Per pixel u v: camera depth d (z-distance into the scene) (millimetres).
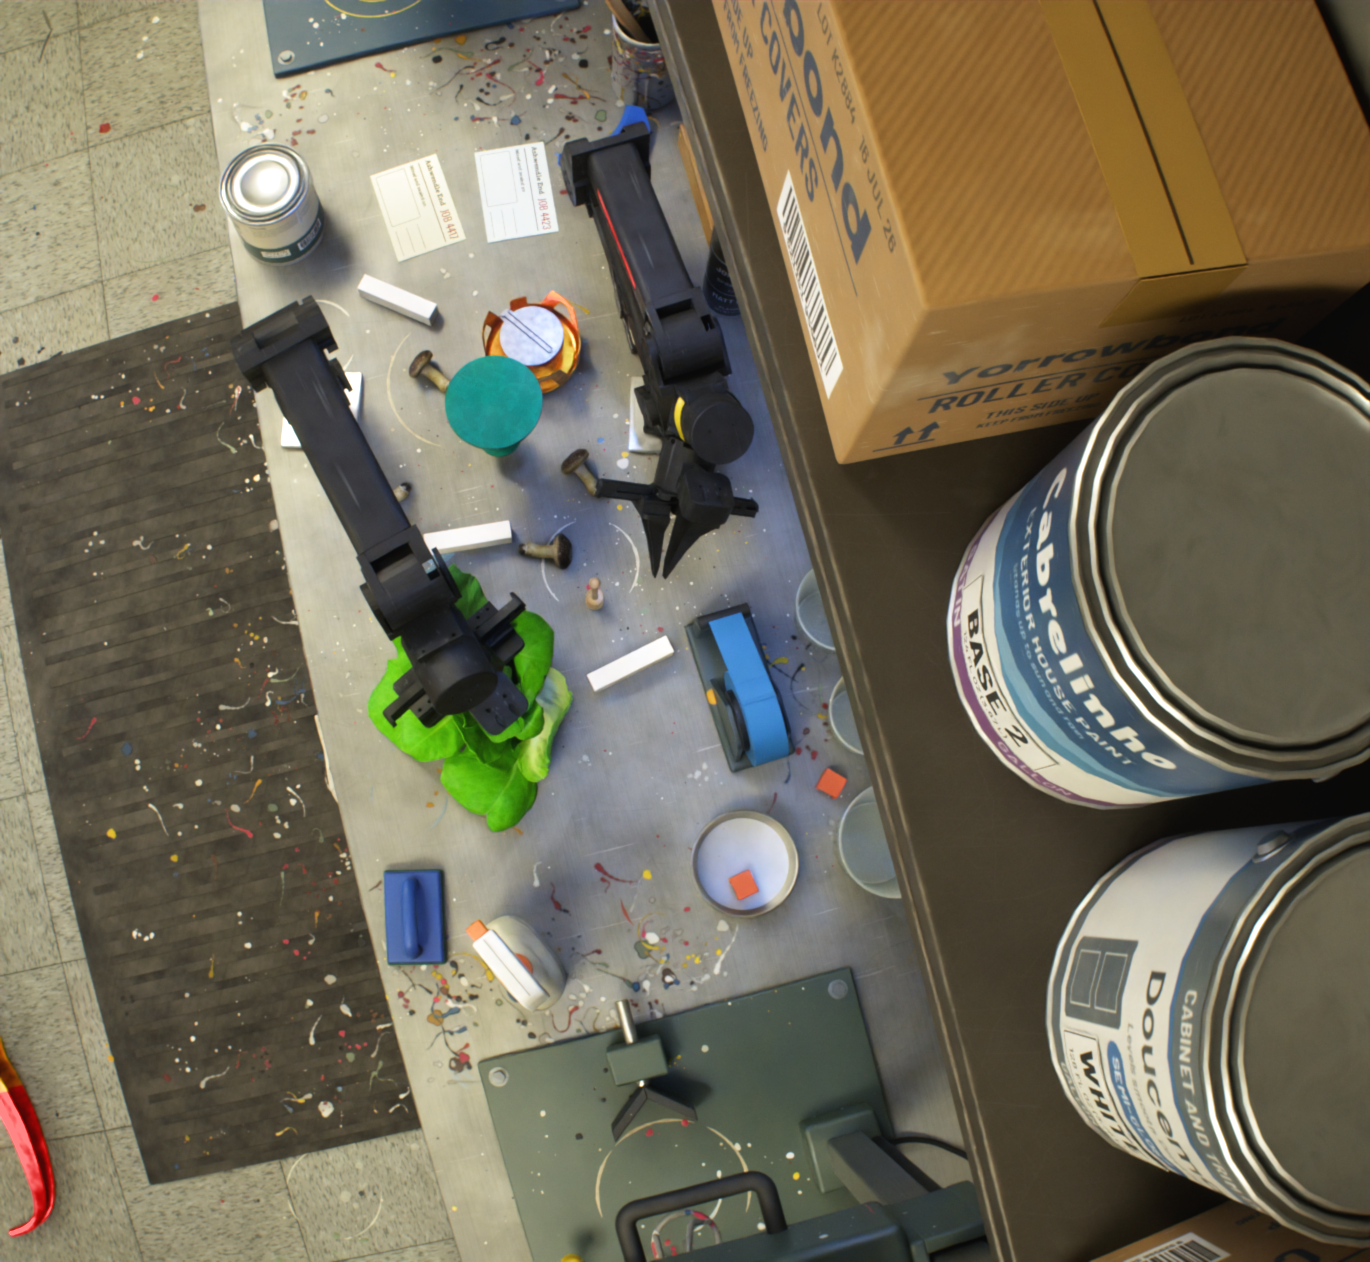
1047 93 532
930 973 692
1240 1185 481
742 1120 1546
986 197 522
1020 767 677
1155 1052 529
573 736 1619
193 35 2685
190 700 2455
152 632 2469
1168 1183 659
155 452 2525
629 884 1595
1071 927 673
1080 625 514
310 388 1214
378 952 1565
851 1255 982
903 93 528
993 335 555
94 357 2546
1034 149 527
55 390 2531
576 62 1760
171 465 2521
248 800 2431
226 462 2529
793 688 1643
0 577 2479
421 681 1287
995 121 528
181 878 2402
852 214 573
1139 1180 659
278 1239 2316
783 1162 1541
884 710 691
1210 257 524
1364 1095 482
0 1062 2325
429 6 1751
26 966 2365
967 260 517
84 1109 2330
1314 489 520
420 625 1277
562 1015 1566
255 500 2521
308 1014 2377
